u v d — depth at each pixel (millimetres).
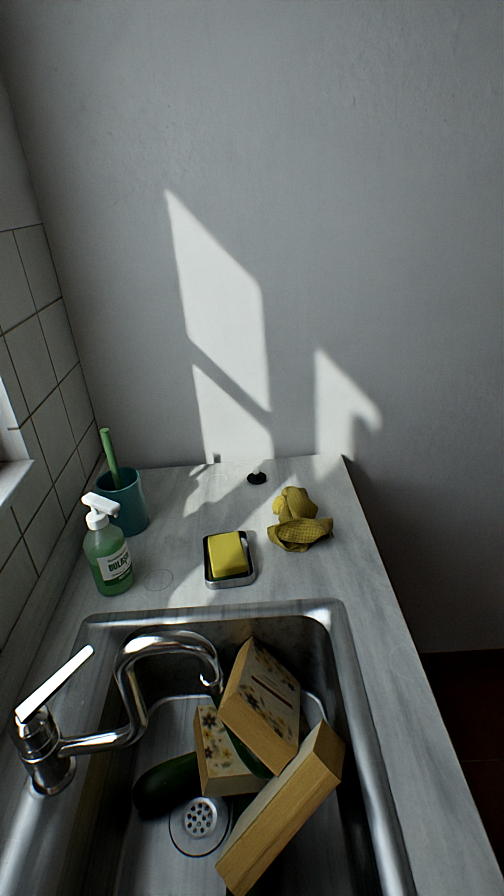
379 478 1262
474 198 947
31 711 528
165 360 1111
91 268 1014
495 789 1290
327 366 1115
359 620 747
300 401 1158
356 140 902
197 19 819
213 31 826
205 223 972
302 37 830
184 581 860
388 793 535
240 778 659
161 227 976
